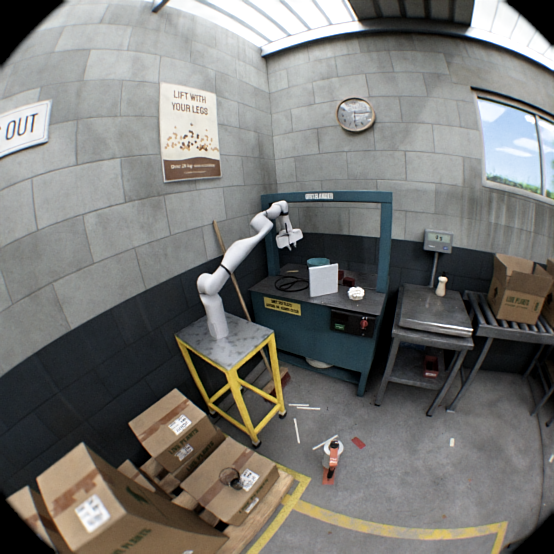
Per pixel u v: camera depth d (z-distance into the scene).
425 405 1.304
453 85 0.789
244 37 1.058
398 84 1.012
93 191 0.652
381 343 1.929
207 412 1.447
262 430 1.335
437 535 0.355
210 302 1.007
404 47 0.804
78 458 0.255
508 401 0.984
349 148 1.434
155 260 1.012
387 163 1.342
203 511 0.724
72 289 0.636
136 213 0.871
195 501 0.706
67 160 0.496
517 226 0.942
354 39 0.942
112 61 0.432
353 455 1.077
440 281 1.243
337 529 0.613
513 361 1.197
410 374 1.311
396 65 0.931
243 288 1.683
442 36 0.562
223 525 0.651
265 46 1.207
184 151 1.010
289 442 1.232
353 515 0.683
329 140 1.479
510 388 1.083
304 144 1.589
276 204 1.342
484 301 1.113
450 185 1.159
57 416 0.490
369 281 1.593
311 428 1.325
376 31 0.793
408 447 1.027
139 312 0.958
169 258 1.087
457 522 0.369
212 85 1.016
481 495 0.448
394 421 1.254
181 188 1.068
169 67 0.718
